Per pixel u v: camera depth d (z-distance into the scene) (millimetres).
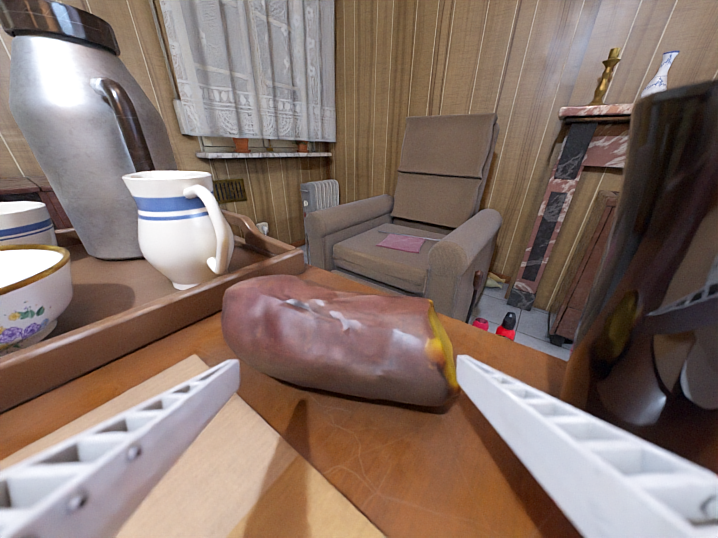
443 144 1378
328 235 1241
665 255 72
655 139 70
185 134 1498
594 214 1141
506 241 1792
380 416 137
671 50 980
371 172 2229
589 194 1266
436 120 1385
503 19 1398
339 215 1276
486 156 1299
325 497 101
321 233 1210
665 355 76
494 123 1278
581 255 1123
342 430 129
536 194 1594
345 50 1975
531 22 1340
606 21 1046
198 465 110
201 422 73
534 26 1339
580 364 107
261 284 142
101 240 273
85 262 284
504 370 167
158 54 1312
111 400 137
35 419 131
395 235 1379
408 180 1557
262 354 127
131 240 280
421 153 1459
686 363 73
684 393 75
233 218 324
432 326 129
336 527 93
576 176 1226
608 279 92
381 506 102
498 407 74
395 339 122
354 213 1362
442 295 944
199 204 212
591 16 1218
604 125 1113
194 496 101
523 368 169
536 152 1520
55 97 218
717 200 60
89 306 209
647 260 77
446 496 106
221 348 179
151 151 272
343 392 129
